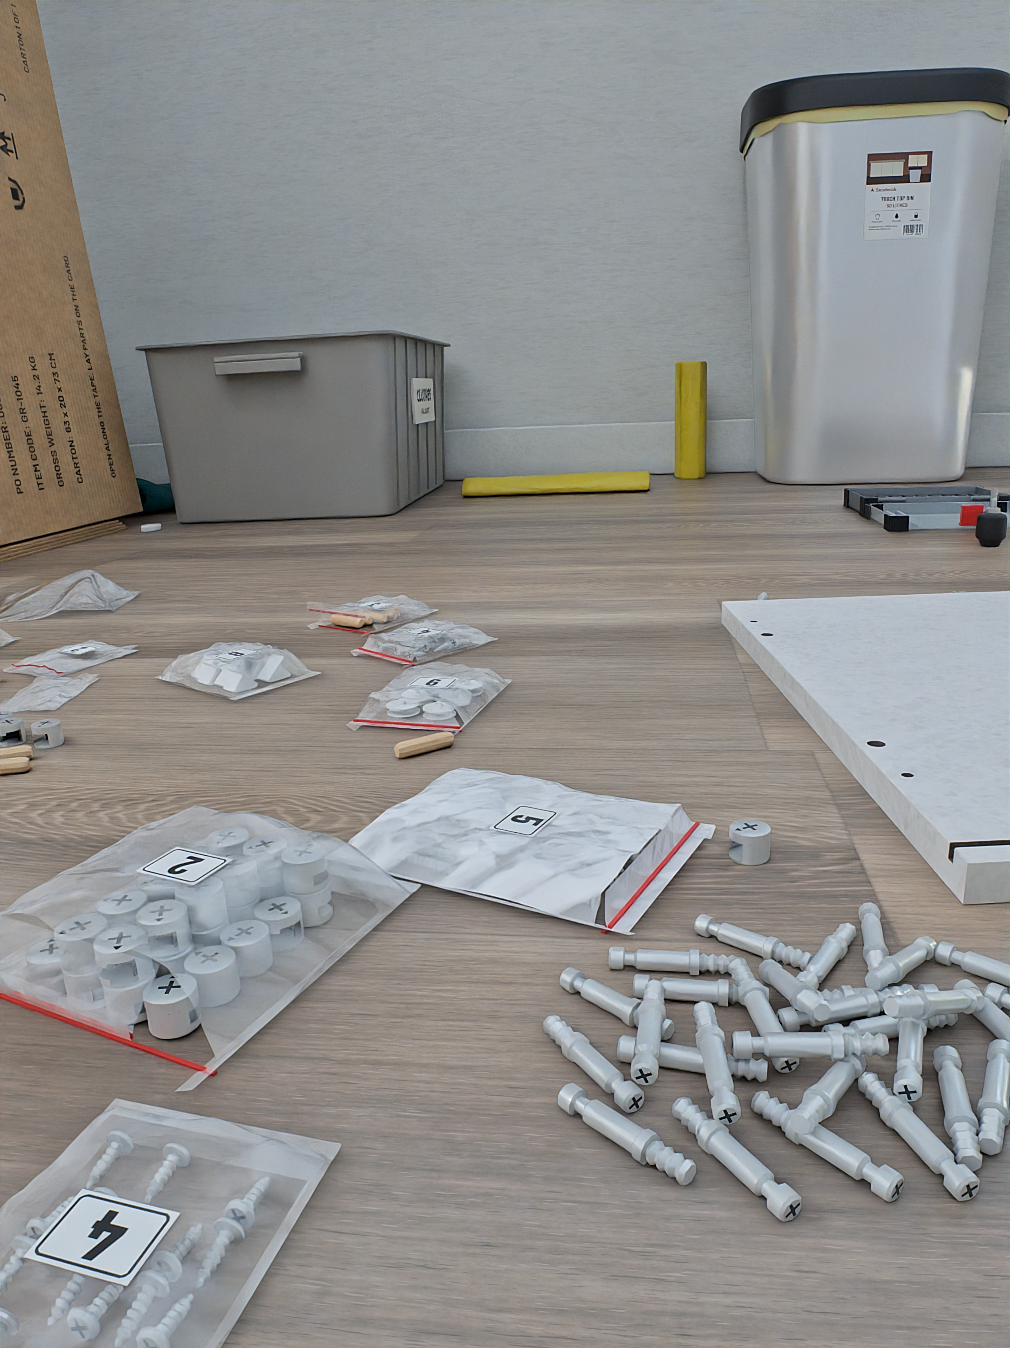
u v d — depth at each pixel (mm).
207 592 889
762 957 291
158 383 1335
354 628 725
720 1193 206
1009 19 1525
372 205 1749
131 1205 193
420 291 1783
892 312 1428
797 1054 235
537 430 1812
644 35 1609
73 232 1299
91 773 462
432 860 351
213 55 1709
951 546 955
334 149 1730
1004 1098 220
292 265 1800
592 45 1624
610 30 1613
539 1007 273
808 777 420
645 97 1637
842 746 432
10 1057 259
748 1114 228
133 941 259
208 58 1711
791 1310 177
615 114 1651
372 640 688
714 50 1601
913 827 353
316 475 1357
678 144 1652
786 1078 239
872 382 1465
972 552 919
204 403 1338
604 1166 215
